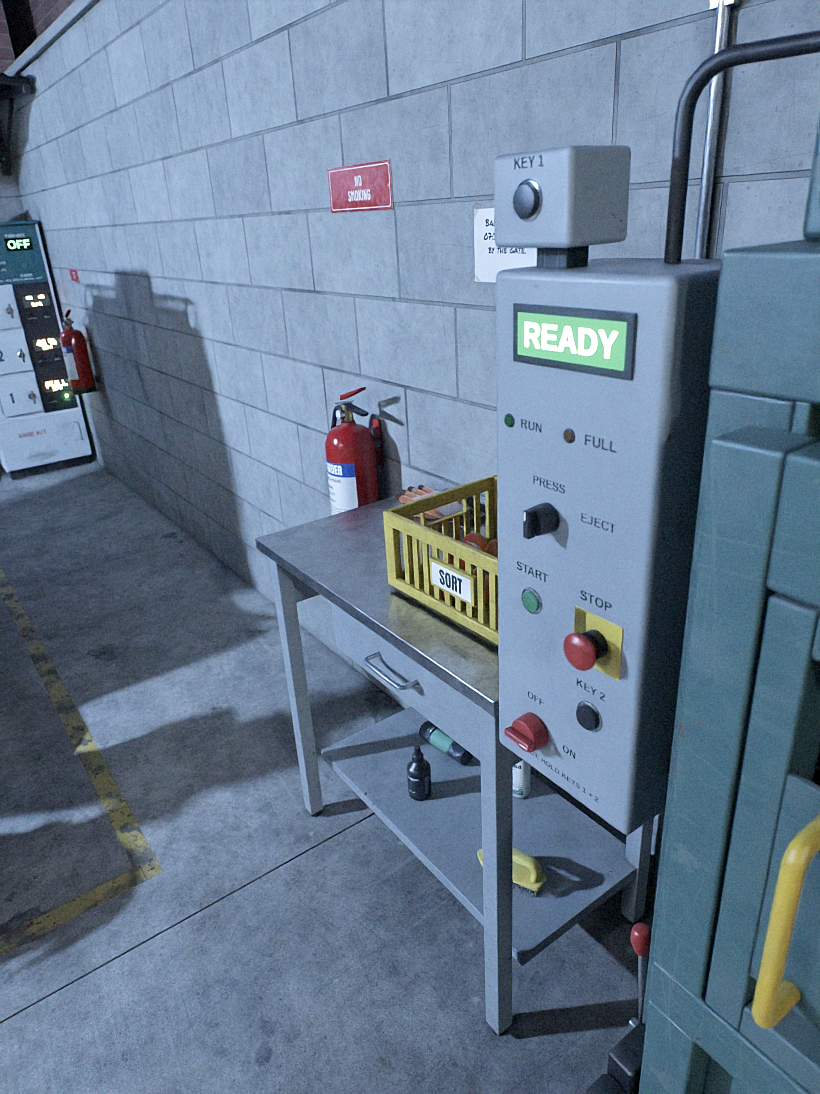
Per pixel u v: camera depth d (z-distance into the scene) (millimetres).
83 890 1930
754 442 509
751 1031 660
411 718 2203
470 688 1192
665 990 741
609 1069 857
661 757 800
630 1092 838
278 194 2276
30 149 4545
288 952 1734
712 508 542
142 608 3343
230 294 2766
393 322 1975
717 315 551
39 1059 1541
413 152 1723
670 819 668
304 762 2028
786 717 541
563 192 638
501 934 1404
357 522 1851
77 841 2087
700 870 655
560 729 851
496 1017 1498
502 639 894
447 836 1781
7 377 4974
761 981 562
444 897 1849
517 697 902
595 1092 842
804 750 560
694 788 633
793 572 504
